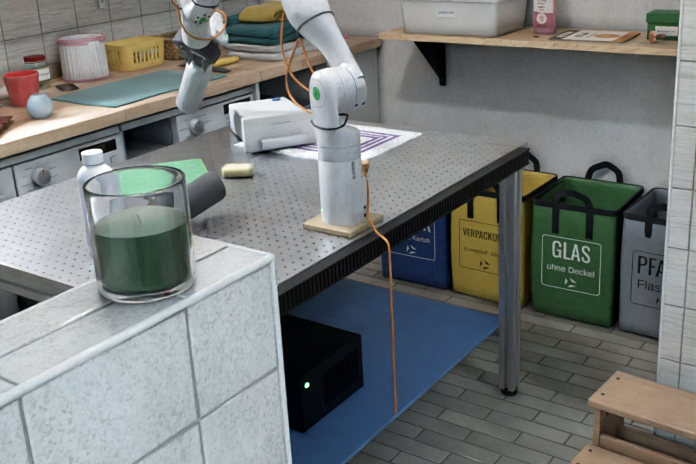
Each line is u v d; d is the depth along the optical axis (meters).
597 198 3.329
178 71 3.181
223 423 0.773
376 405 2.302
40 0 3.134
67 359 0.627
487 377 2.862
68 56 3.075
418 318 2.754
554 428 2.582
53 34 3.197
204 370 0.743
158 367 0.699
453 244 3.398
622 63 3.181
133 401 0.682
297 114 2.553
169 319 0.701
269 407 0.823
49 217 2.114
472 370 2.908
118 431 0.674
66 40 3.055
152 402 0.699
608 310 3.111
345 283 3.025
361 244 1.864
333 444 2.150
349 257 1.826
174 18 3.651
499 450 2.492
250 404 0.799
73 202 2.212
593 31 3.117
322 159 1.896
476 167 2.319
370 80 3.754
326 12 1.882
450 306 2.821
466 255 3.377
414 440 2.557
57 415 0.625
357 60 3.657
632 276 3.017
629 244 2.991
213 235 1.948
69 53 3.070
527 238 3.243
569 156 3.401
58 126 2.504
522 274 3.263
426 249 3.481
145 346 0.684
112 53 3.339
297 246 1.863
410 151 2.490
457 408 2.702
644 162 3.240
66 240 1.964
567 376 2.844
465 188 2.199
